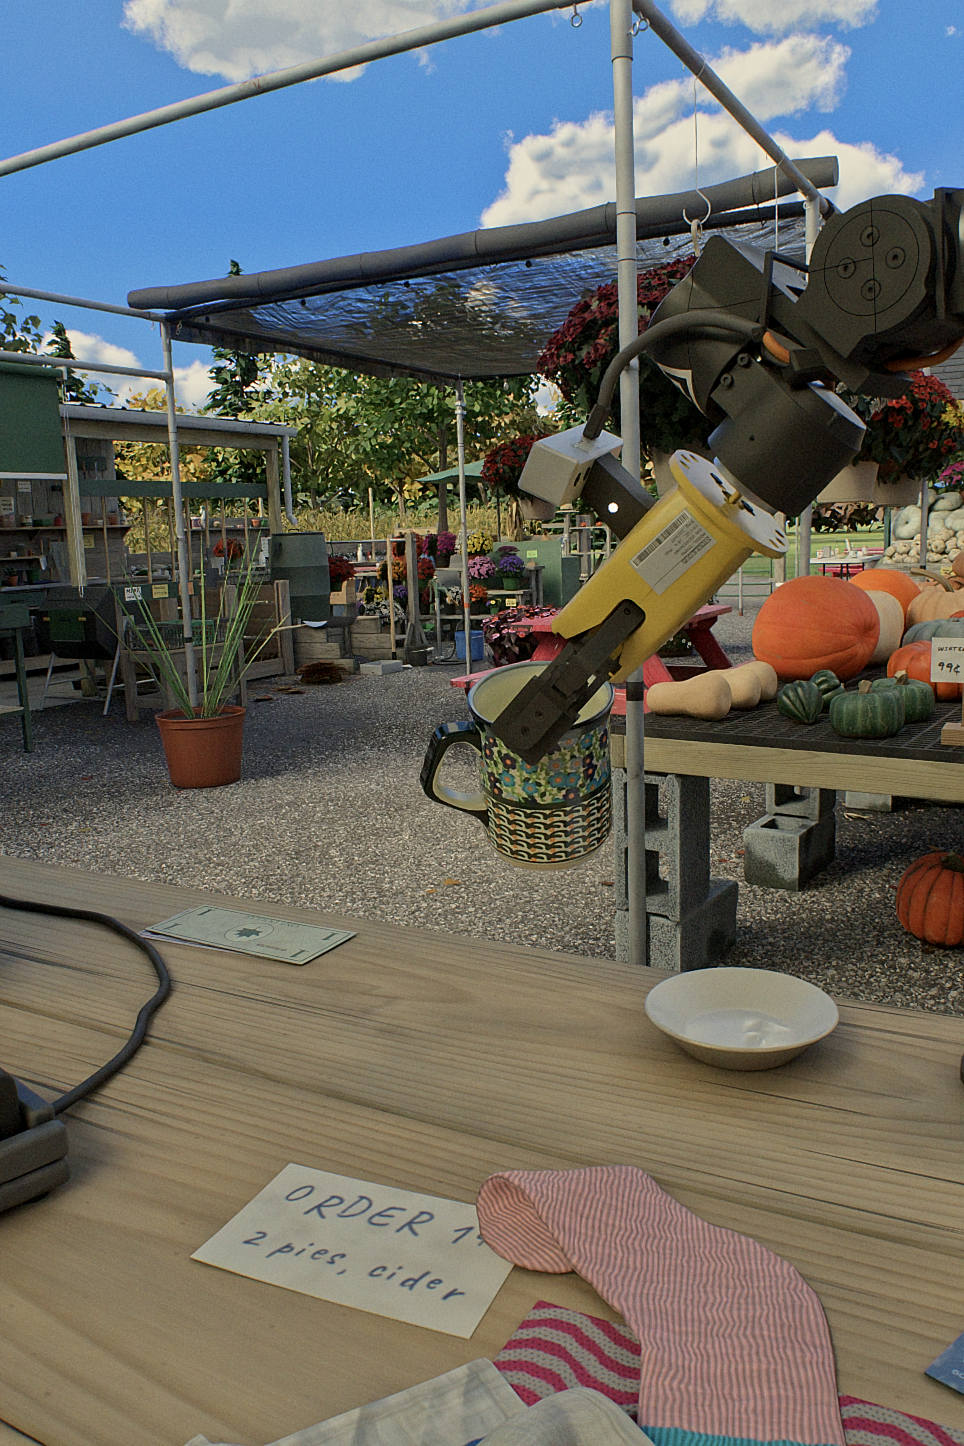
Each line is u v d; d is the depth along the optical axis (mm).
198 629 7884
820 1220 456
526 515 8072
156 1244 454
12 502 10620
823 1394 355
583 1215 448
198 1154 523
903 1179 481
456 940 795
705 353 515
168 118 2913
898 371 487
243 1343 395
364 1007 686
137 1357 388
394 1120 550
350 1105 566
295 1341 396
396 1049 628
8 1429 354
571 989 703
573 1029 646
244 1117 557
